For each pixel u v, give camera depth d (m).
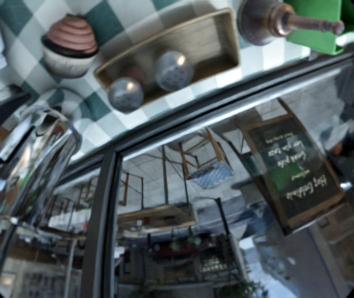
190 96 0.217
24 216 0.075
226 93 0.456
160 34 0.123
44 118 0.123
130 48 0.129
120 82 0.115
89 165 0.595
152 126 0.519
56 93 0.149
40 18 0.097
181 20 0.135
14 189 0.074
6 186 0.070
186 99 0.220
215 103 0.451
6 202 0.065
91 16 0.115
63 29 0.085
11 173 0.077
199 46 0.158
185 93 0.212
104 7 0.111
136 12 0.122
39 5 0.087
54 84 0.161
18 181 0.079
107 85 0.162
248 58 0.177
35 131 0.109
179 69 0.110
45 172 0.107
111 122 0.231
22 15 0.087
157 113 0.233
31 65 0.132
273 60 0.179
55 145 0.126
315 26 0.071
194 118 0.479
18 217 0.070
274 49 0.165
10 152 0.083
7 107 0.074
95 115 0.215
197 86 0.206
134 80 0.125
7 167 0.076
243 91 0.427
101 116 0.219
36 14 0.093
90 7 0.107
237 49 0.141
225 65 0.168
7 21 0.083
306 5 0.089
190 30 0.142
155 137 0.512
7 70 0.123
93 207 0.384
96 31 0.128
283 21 0.099
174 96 0.214
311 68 0.364
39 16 0.095
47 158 0.112
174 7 0.123
